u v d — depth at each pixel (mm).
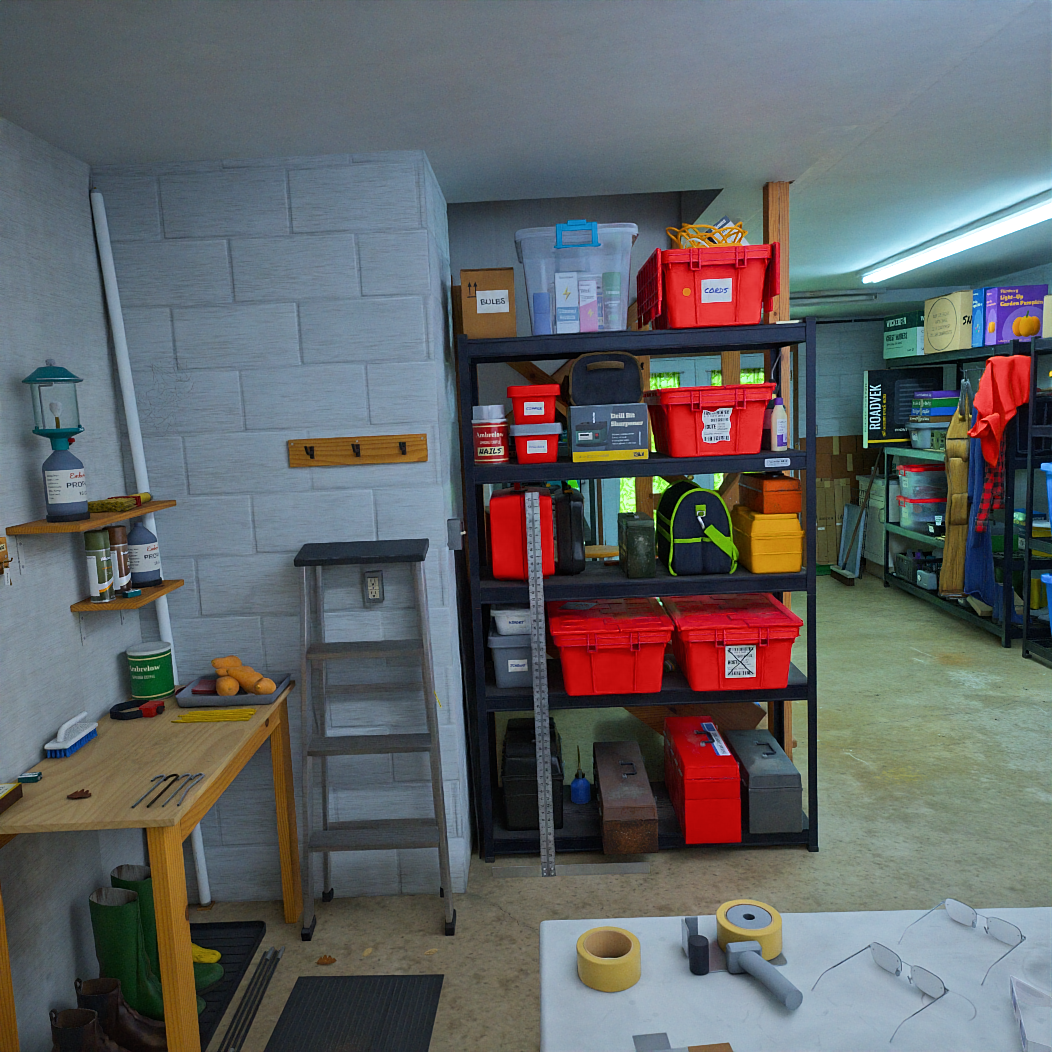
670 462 3105
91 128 2466
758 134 2798
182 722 2597
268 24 1865
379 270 2832
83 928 2573
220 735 2478
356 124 2519
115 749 2412
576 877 3172
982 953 1476
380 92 2279
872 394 7280
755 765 3297
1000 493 5591
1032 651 5401
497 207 4476
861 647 5862
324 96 2290
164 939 2023
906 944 1507
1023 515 6035
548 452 3141
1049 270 6174
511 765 3312
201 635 2997
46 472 2327
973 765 3968
